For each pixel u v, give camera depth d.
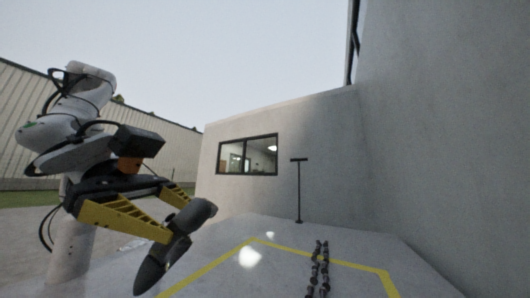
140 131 0.198
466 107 0.351
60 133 0.203
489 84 0.286
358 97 1.728
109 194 0.151
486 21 0.270
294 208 1.857
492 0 0.251
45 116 0.209
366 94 1.357
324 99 1.979
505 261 0.269
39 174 0.170
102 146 0.183
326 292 0.351
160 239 0.145
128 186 0.185
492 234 0.299
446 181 0.445
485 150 0.310
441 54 0.411
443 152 0.451
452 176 0.418
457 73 0.365
